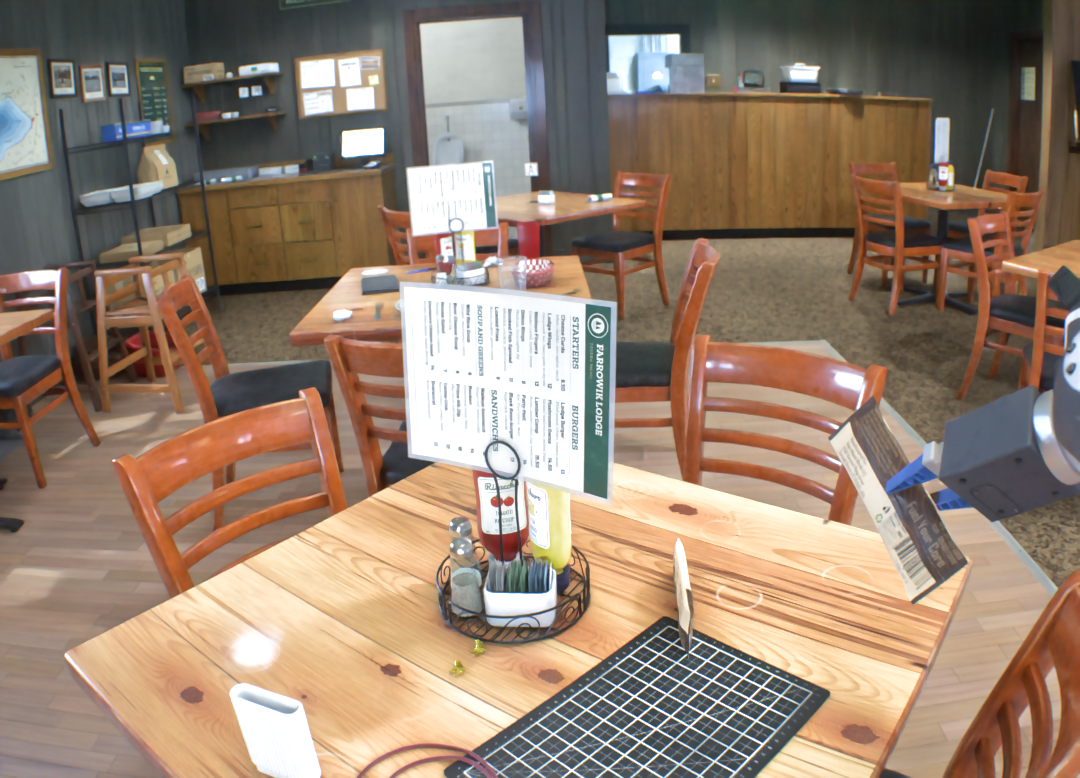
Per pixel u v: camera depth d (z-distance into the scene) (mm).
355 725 835
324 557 1168
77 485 3120
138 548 2640
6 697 1864
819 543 1132
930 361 4039
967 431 567
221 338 5107
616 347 2943
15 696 1872
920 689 847
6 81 3720
